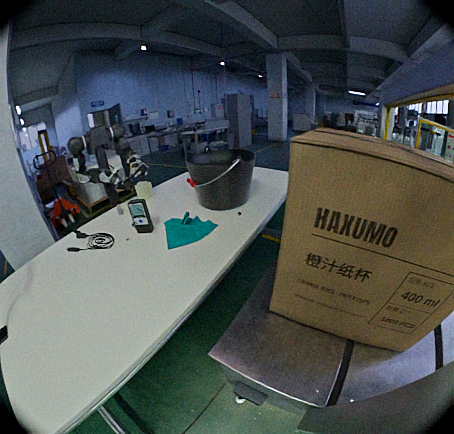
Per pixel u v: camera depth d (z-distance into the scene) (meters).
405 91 0.240
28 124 6.018
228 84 9.932
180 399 0.657
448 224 0.149
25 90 3.380
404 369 0.235
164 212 0.862
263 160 4.431
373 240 0.247
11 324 0.265
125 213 0.882
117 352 0.306
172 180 1.255
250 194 0.975
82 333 0.329
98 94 4.444
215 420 0.558
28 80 2.884
